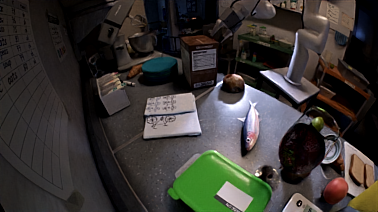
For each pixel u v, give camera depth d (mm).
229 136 365
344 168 161
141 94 555
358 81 556
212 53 472
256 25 1603
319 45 362
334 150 207
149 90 576
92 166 183
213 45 451
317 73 1289
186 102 474
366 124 903
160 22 5920
